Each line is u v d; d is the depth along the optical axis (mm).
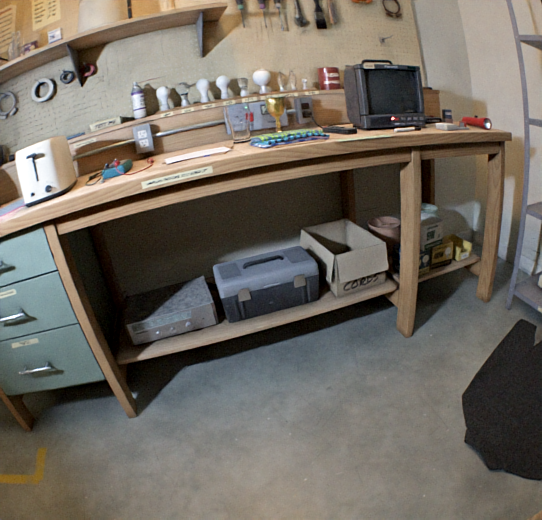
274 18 1370
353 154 1122
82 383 1191
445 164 1982
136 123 1303
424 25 1572
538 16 1010
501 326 1447
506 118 1634
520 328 1375
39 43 1098
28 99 1200
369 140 1067
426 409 1146
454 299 1726
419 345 1471
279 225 1847
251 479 1007
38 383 1116
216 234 1773
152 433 1218
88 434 1206
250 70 1457
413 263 1363
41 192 923
